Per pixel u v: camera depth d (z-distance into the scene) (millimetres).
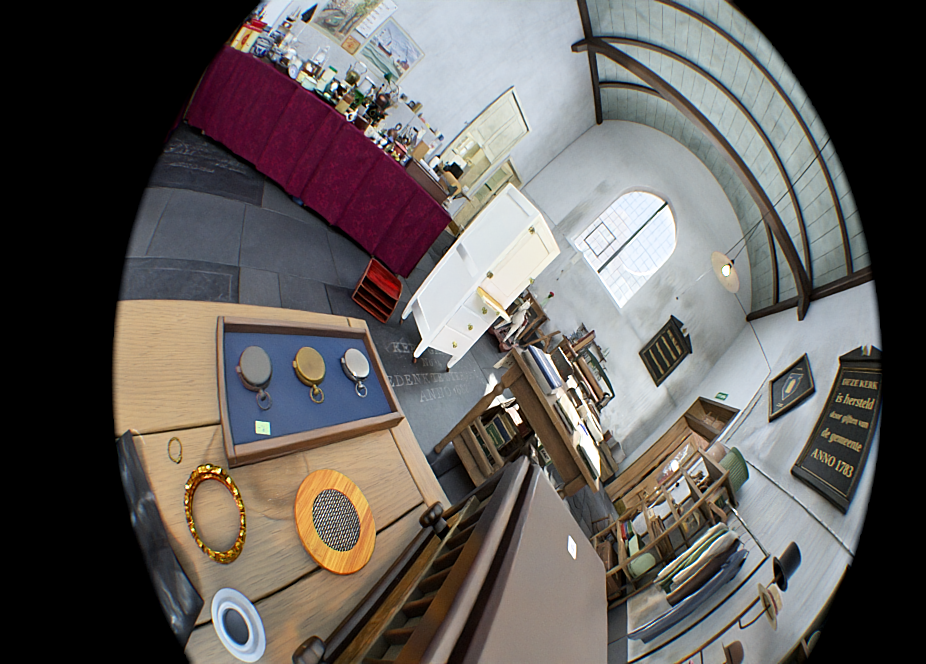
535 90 3601
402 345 1948
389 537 270
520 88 3435
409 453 382
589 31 2416
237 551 97
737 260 3975
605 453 5027
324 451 256
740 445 2043
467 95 3114
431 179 1950
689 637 961
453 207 5226
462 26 1913
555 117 4462
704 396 3984
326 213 1680
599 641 142
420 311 1940
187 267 436
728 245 4055
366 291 1740
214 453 122
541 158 5459
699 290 4532
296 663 69
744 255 3854
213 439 126
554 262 5863
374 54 1646
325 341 328
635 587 1879
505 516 177
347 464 277
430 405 1851
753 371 2662
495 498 209
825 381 825
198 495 87
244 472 149
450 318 1821
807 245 1358
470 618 102
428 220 2148
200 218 515
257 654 61
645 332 5134
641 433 5223
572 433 1379
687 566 1231
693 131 3502
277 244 1163
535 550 159
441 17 1644
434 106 2988
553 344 5952
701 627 938
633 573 1957
